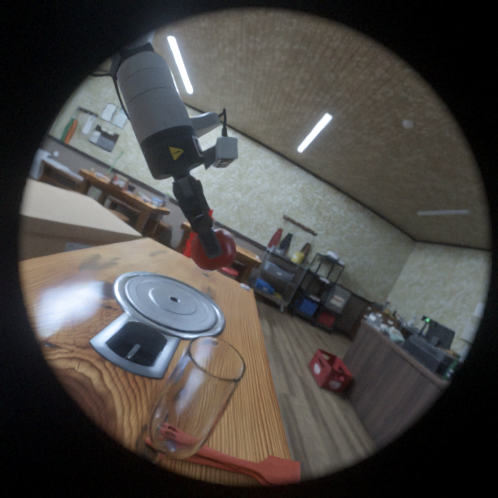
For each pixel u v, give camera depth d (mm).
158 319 522
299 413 1440
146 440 232
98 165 3595
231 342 606
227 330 662
